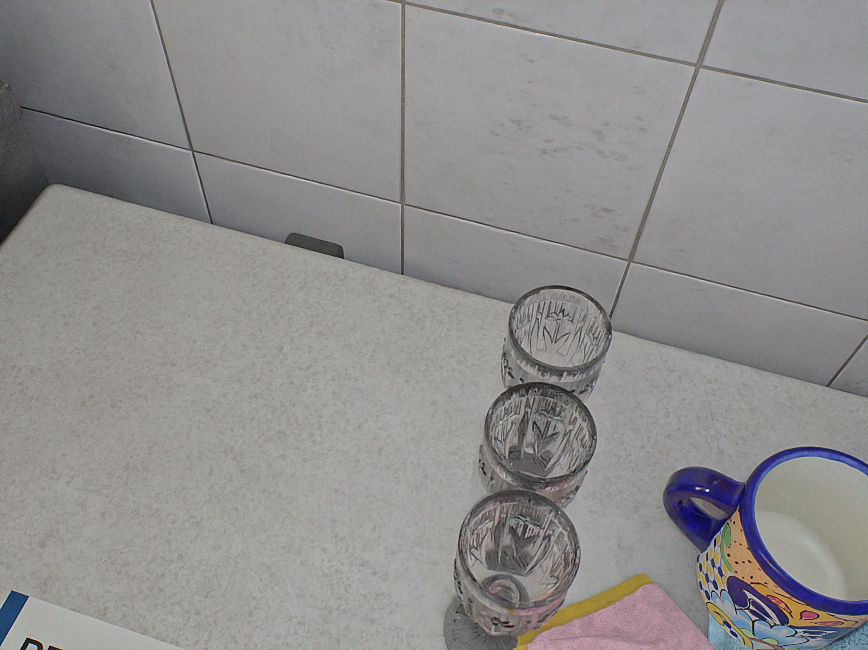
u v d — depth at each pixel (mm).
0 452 575
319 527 551
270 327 637
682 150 614
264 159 760
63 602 520
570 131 631
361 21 610
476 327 641
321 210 793
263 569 535
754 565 454
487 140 663
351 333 635
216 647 508
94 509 554
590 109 610
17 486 561
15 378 607
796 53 530
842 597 519
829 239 638
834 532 524
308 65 657
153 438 583
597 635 493
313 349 627
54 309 641
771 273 683
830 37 515
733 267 691
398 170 719
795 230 641
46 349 621
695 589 535
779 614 461
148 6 659
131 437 583
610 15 547
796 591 436
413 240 787
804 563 535
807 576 530
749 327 742
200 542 543
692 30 538
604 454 585
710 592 513
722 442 593
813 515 530
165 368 614
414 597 527
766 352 762
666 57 561
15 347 621
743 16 521
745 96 564
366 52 630
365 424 593
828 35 515
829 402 613
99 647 506
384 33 612
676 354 633
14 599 520
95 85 750
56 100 783
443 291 660
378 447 584
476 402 605
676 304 747
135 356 619
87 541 542
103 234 682
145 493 561
